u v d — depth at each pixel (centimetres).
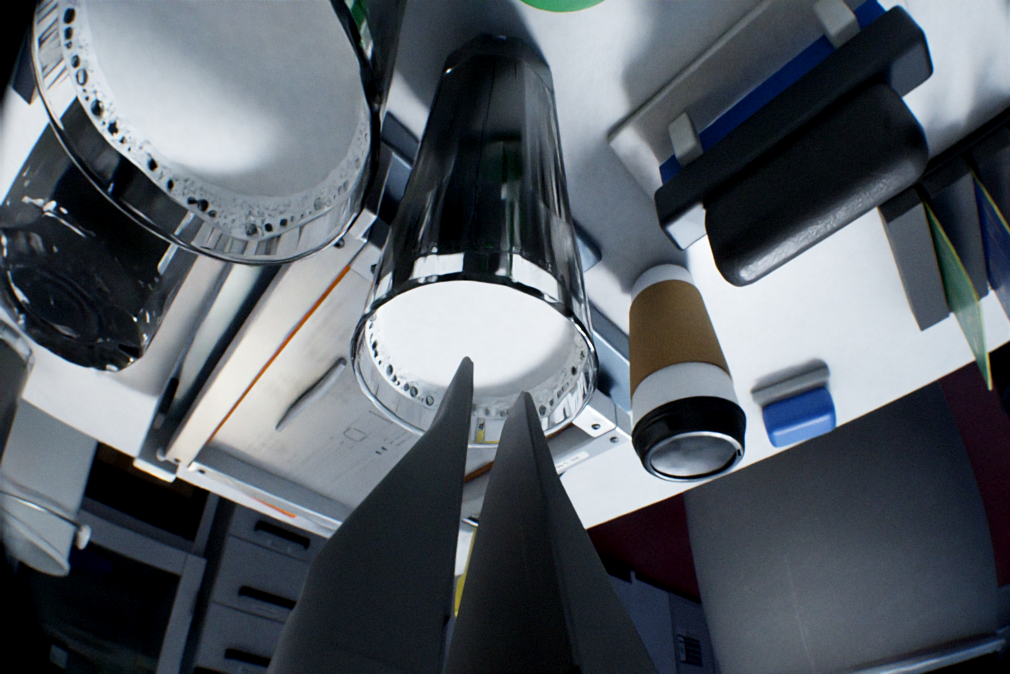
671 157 25.7
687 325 28.4
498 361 18.2
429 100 24.8
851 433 65.8
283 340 29.3
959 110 23.9
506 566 11.0
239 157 12.3
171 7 9.6
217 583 146.4
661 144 25.8
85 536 59.3
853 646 56.2
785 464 68.9
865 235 30.3
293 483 47.7
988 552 58.6
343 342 32.3
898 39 17.2
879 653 54.6
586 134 26.1
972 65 22.1
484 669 10.2
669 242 31.1
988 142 23.7
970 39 21.2
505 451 13.3
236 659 139.0
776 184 19.0
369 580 6.7
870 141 16.6
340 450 42.6
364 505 7.6
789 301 34.6
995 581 58.2
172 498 165.4
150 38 10.1
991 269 28.3
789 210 18.3
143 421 48.1
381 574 6.9
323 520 49.3
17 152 25.7
